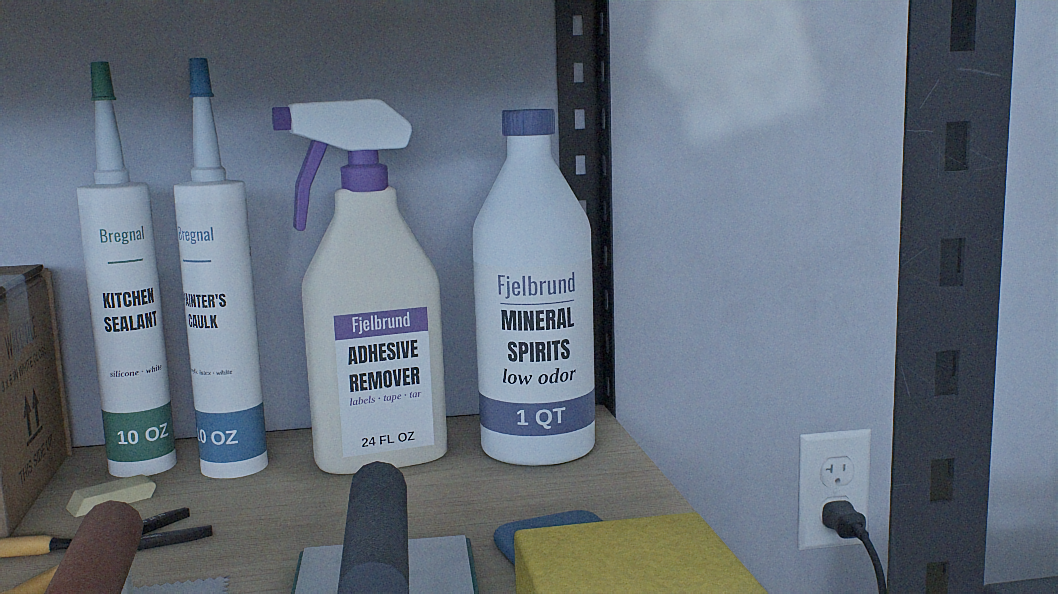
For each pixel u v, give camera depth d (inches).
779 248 36.76
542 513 27.03
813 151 36.32
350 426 29.83
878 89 36.31
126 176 29.79
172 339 33.73
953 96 13.22
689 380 37.09
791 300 37.20
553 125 29.84
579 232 29.63
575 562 19.66
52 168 32.16
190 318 29.65
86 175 32.37
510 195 29.43
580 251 29.74
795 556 39.13
